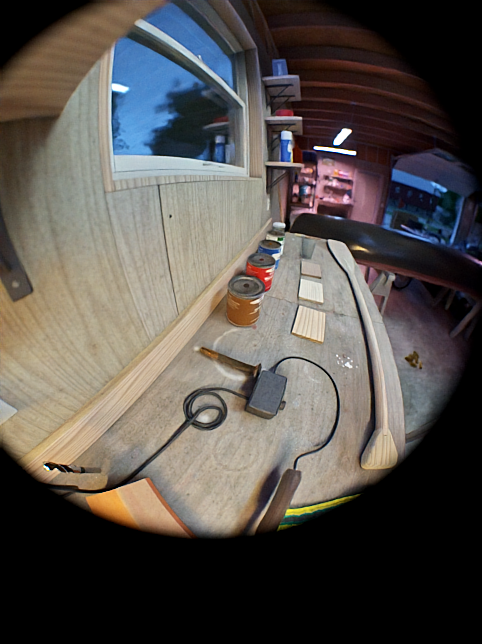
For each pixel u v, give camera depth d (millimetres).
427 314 1001
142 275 269
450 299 806
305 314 467
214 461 157
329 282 625
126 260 234
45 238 126
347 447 119
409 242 878
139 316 277
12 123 56
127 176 275
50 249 133
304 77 1360
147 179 234
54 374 134
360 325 390
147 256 271
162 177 260
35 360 113
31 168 93
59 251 143
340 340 363
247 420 229
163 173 353
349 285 587
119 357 242
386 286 1038
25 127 70
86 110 117
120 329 240
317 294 548
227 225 541
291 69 1363
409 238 904
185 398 279
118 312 234
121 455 147
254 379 313
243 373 331
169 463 150
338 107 1940
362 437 122
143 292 277
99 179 167
